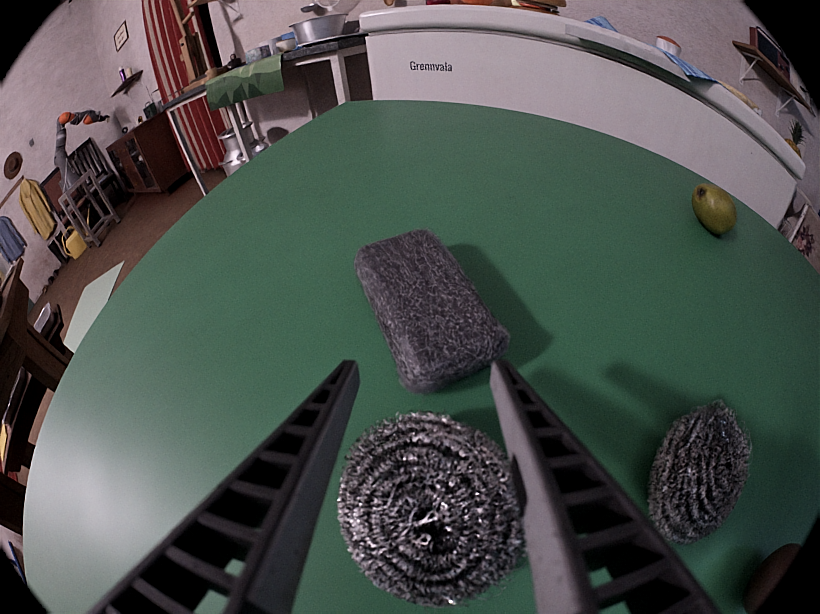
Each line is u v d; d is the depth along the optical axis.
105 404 0.151
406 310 0.149
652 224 0.224
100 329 0.200
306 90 1.231
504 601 0.083
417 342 0.138
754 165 0.239
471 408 0.143
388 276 0.164
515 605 0.081
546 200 0.247
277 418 0.146
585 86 0.396
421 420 0.121
